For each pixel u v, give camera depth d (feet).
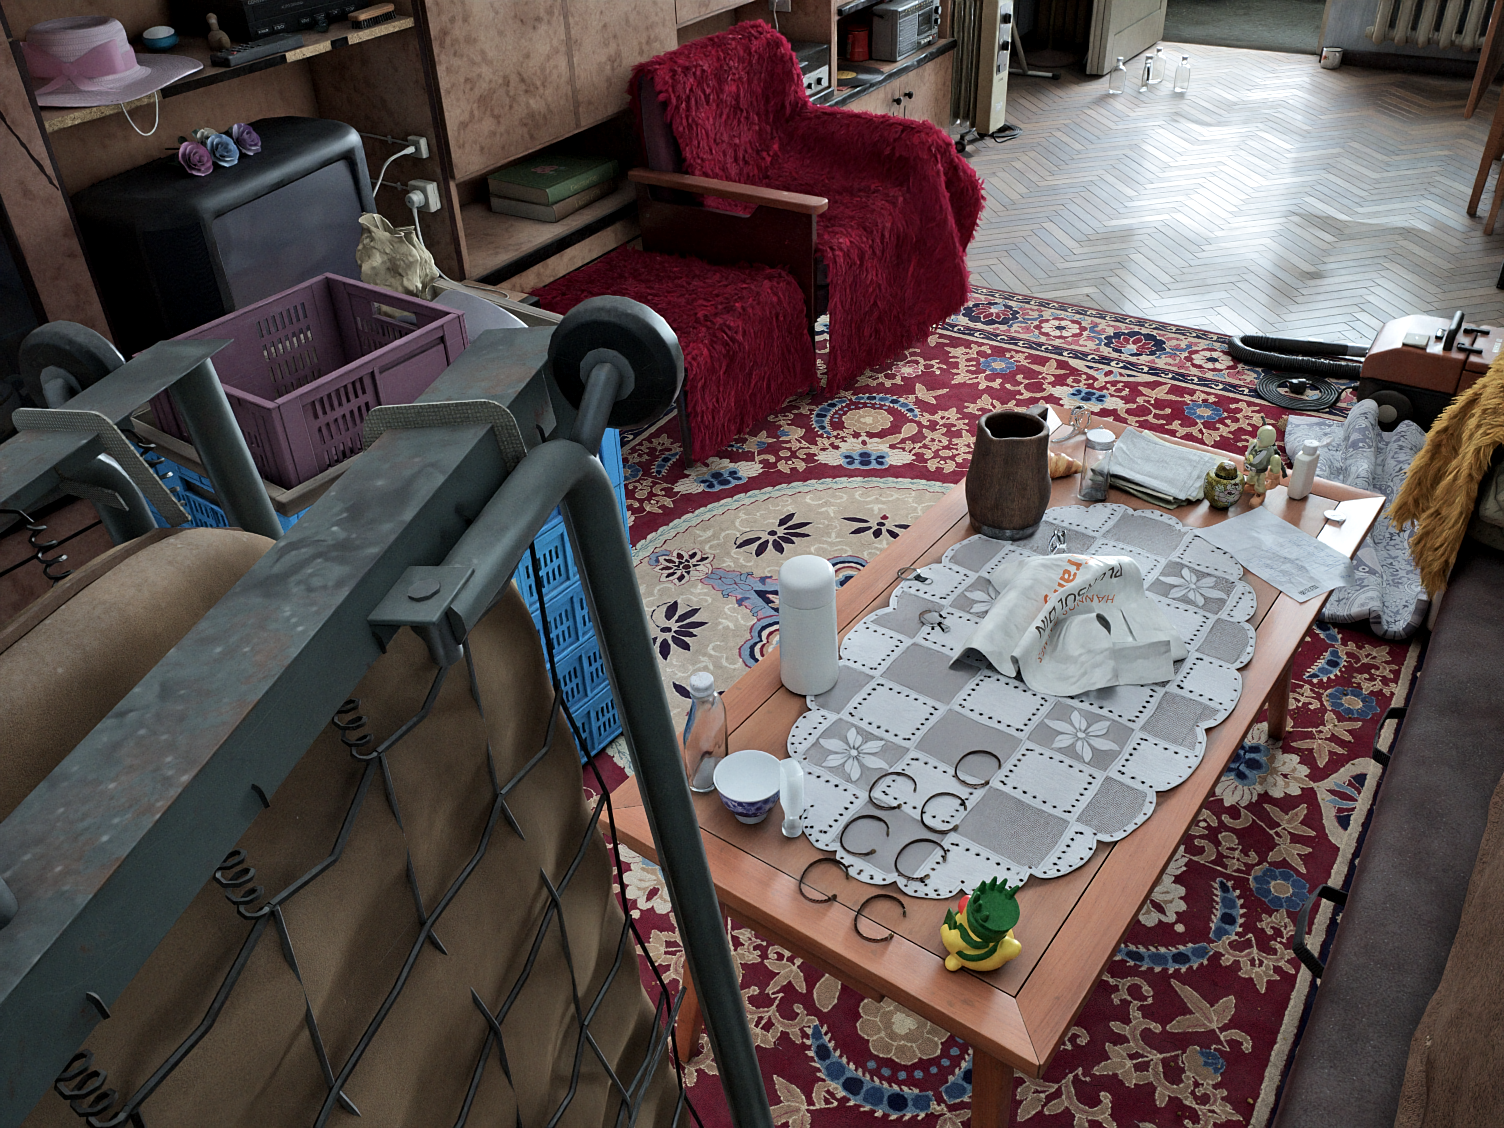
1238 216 14.660
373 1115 1.347
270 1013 1.190
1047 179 15.965
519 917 1.690
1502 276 12.644
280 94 9.571
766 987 6.224
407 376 5.628
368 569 1.213
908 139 11.295
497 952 1.642
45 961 0.858
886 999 6.142
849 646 5.746
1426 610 8.087
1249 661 5.576
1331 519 6.468
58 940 0.868
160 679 1.109
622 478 6.921
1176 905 6.542
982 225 14.727
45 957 0.858
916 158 11.261
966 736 5.244
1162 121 17.805
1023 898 4.550
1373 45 19.568
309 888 1.265
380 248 6.430
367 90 9.491
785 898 4.588
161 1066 1.055
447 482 1.356
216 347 1.805
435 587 1.234
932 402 11.154
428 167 9.548
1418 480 7.473
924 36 15.534
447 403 1.443
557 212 10.974
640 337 1.508
